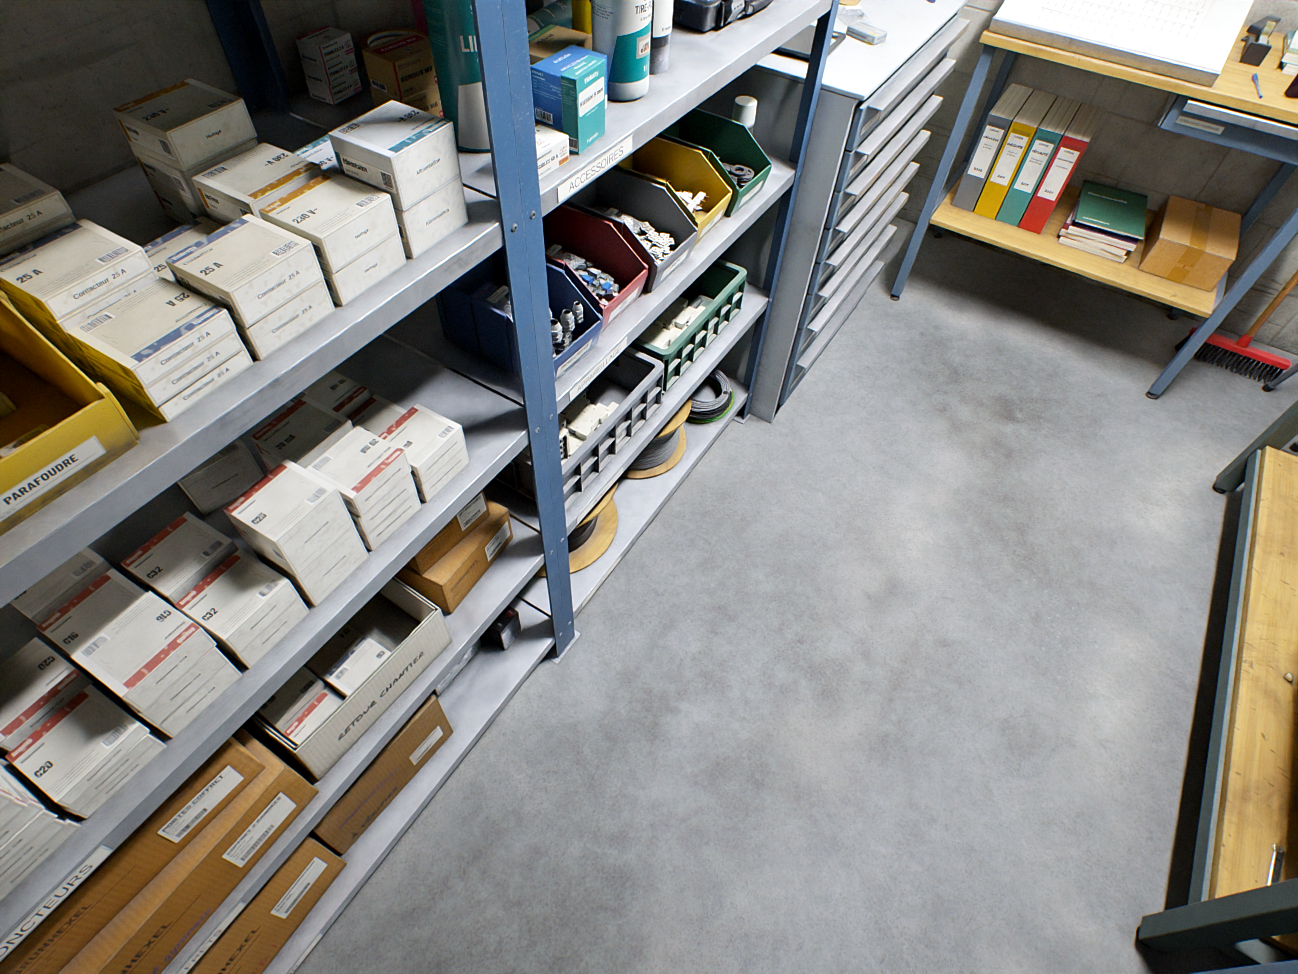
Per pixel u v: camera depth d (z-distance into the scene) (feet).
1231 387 8.278
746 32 4.044
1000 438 7.620
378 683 3.733
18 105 2.526
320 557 2.902
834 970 4.616
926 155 9.490
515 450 3.689
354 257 2.357
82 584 2.785
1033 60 8.191
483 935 4.656
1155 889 4.986
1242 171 7.830
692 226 4.507
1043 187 7.686
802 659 5.951
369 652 4.005
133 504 1.978
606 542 6.088
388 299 2.449
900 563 6.582
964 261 9.637
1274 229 8.010
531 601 5.739
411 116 2.472
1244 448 7.677
